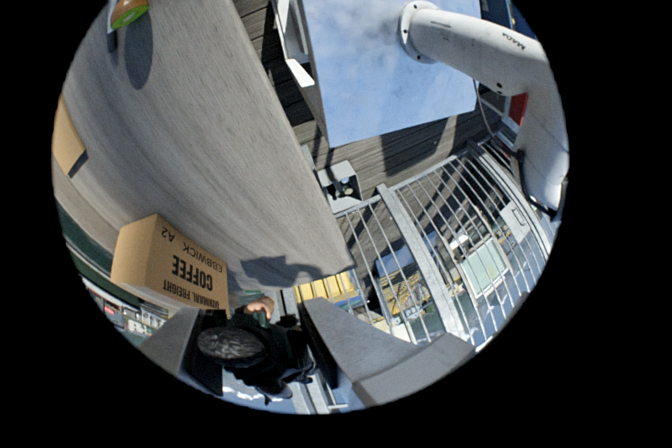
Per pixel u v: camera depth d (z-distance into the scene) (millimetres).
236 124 267
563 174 55
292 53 839
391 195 1717
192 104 231
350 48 264
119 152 231
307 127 1284
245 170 320
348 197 1699
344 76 292
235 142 284
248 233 433
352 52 269
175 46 175
